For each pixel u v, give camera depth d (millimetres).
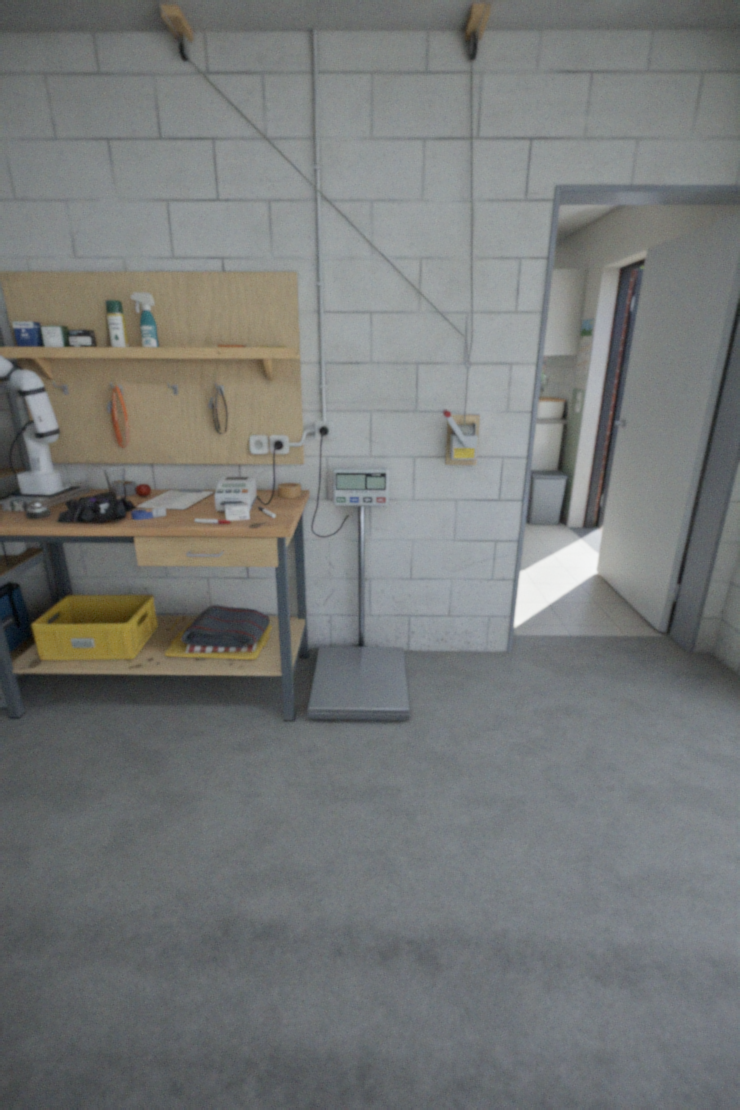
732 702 2363
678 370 2771
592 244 4303
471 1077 1129
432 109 1988
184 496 2338
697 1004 1258
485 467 2441
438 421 2374
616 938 1400
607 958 1354
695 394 2623
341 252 2152
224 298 2197
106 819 1757
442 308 2218
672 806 1813
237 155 2045
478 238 2129
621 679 2530
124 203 2104
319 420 2379
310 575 2633
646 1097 1099
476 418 2345
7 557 2456
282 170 2060
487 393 2330
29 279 2182
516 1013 1239
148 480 2481
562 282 4417
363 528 2477
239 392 2323
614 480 3499
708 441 2794
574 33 1908
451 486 2473
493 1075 1132
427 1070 1140
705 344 2546
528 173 2053
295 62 1946
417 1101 1092
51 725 2204
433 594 2660
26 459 2417
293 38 1922
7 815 1771
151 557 1970
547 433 4835
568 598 3381
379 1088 1112
